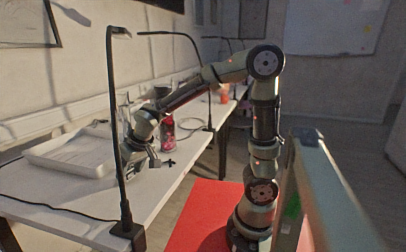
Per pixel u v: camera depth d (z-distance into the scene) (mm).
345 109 3077
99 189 583
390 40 2626
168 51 1751
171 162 699
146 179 626
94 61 1055
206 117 1151
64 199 547
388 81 2788
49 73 856
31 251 877
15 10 727
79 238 443
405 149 1787
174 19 1784
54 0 847
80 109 968
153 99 1522
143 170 670
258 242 518
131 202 535
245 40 3156
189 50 2160
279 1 2832
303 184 165
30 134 782
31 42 780
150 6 1409
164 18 1632
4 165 698
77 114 957
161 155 761
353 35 2706
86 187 591
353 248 103
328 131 2748
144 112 479
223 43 3276
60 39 868
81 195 560
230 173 1865
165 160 728
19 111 773
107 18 1103
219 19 3055
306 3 2734
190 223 662
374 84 2848
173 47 1825
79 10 950
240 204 564
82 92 1009
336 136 2600
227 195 785
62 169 654
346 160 2066
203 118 1136
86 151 761
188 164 705
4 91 726
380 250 102
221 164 1627
